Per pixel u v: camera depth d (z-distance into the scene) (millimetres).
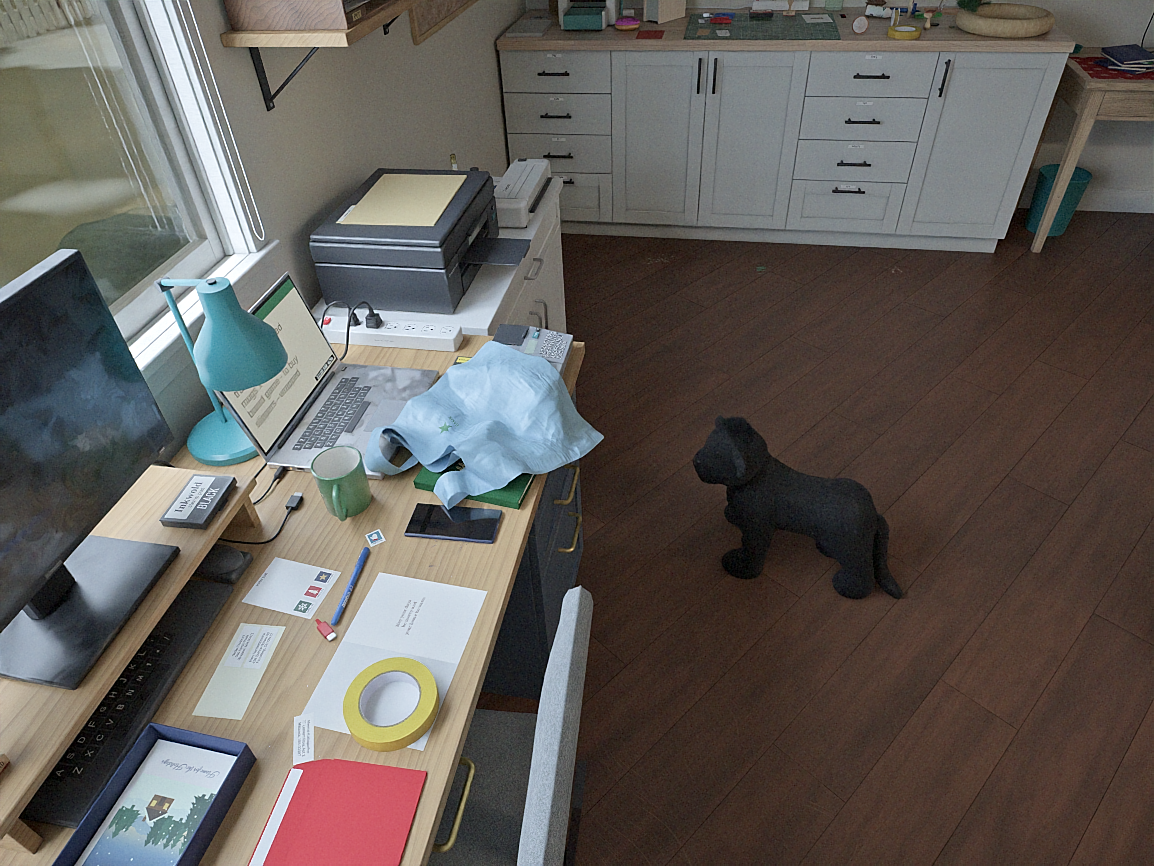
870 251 3447
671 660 1860
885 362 2780
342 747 949
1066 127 3474
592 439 1455
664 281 3315
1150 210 3622
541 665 1691
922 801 1575
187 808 885
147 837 861
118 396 1046
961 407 2561
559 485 1634
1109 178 3578
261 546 1218
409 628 1083
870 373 2732
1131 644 1836
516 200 2102
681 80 3112
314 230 1885
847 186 3253
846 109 3057
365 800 893
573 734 852
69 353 959
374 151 2169
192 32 1373
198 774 916
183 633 1074
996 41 2786
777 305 3120
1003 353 2791
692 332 2991
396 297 1776
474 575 1153
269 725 976
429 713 953
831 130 3120
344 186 2015
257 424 1339
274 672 1037
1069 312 2985
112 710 983
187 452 1408
